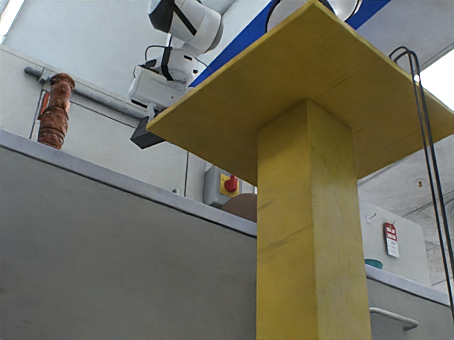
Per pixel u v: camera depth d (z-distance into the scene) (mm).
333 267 767
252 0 2749
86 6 2964
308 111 871
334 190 836
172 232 1082
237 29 2781
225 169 1041
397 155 991
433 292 1427
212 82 863
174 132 961
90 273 959
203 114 922
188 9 1450
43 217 955
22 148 986
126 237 1024
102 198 1031
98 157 1765
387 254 2315
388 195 4796
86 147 1757
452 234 5274
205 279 1078
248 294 1117
